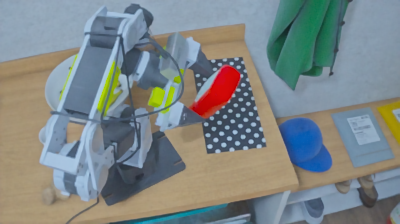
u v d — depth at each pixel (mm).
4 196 956
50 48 1175
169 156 1019
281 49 1272
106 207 945
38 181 985
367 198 1794
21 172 1000
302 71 1175
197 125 1089
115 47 668
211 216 1219
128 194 955
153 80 784
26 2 1034
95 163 668
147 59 775
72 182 653
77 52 1193
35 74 1211
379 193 1873
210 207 1208
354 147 1546
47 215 928
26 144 1053
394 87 1674
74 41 1176
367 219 1853
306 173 1508
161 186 980
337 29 1123
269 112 1113
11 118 1108
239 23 1250
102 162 679
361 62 1501
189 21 1208
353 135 1576
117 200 945
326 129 1630
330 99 1646
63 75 1134
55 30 1130
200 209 1203
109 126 820
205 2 1164
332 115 1667
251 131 1073
